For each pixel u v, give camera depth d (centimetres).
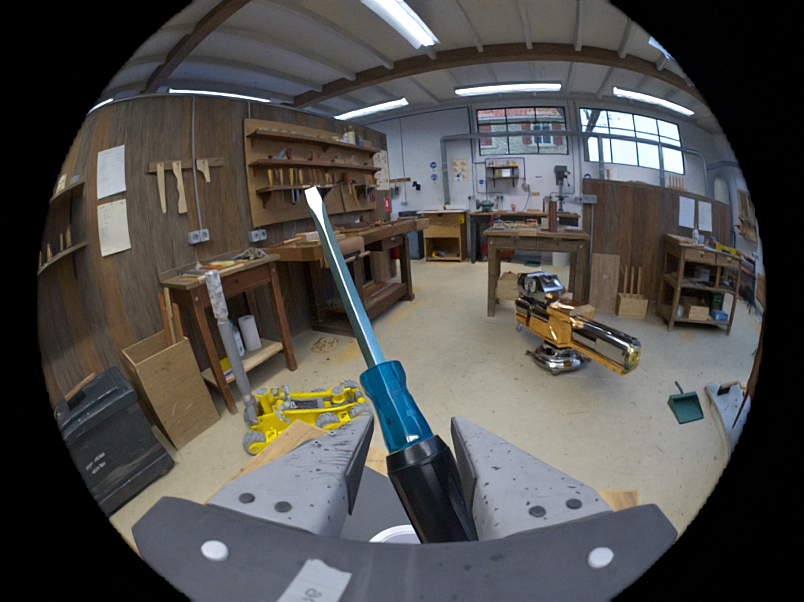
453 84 382.4
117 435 80.0
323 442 10.5
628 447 102.5
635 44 137.1
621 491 28.7
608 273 243.6
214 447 126.2
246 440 118.5
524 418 138.7
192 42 126.4
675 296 183.8
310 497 6.7
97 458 63.6
